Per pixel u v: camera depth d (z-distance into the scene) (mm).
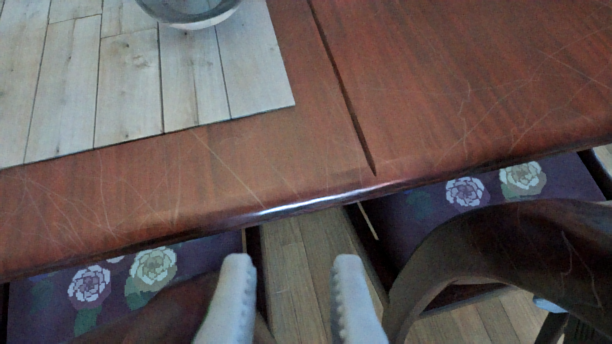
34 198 230
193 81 266
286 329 908
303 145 234
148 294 502
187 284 162
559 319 713
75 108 262
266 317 502
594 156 582
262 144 236
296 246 1009
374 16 287
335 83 257
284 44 279
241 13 298
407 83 252
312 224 1036
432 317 896
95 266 524
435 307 492
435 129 232
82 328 490
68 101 265
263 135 240
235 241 550
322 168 224
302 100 251
